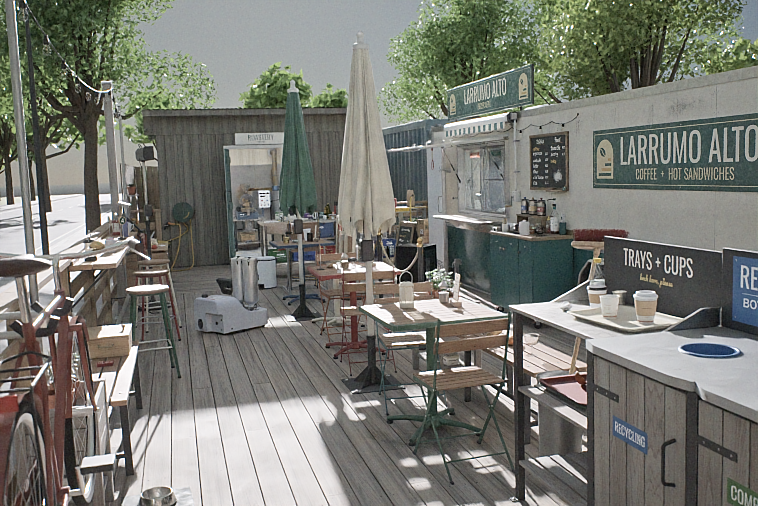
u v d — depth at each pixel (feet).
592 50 52.227
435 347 12.691
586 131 23.131
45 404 6.345
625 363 8.101
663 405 7.610
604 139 22.150
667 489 7.629
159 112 42.029
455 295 15.548
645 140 20.240
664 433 7.638
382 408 16.792
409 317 14.445
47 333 6.950
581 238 13.528
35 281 12.488
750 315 8.962
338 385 18.709
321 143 45.429
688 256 10.066
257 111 43.407
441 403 17.001
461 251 33.924
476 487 12.489
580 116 23.415
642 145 20.383
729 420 6.694
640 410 8.000
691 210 18.651
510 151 28.400
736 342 8.609
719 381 7.127
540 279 24.062
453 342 12.778
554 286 24.214
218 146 43.888
